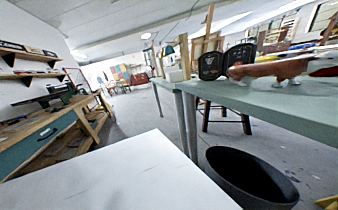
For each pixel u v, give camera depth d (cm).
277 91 16.7
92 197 15.2
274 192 40.1
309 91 14.7
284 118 11.8
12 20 105.3
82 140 93.6
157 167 17.5
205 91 24.5
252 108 15.0
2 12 98.3
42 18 143.4
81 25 182.2
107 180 17.2
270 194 42.2
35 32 128.9
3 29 94.6
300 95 14.2
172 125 110.7
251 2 247.6
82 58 421.8
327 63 13.4
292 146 62.3
